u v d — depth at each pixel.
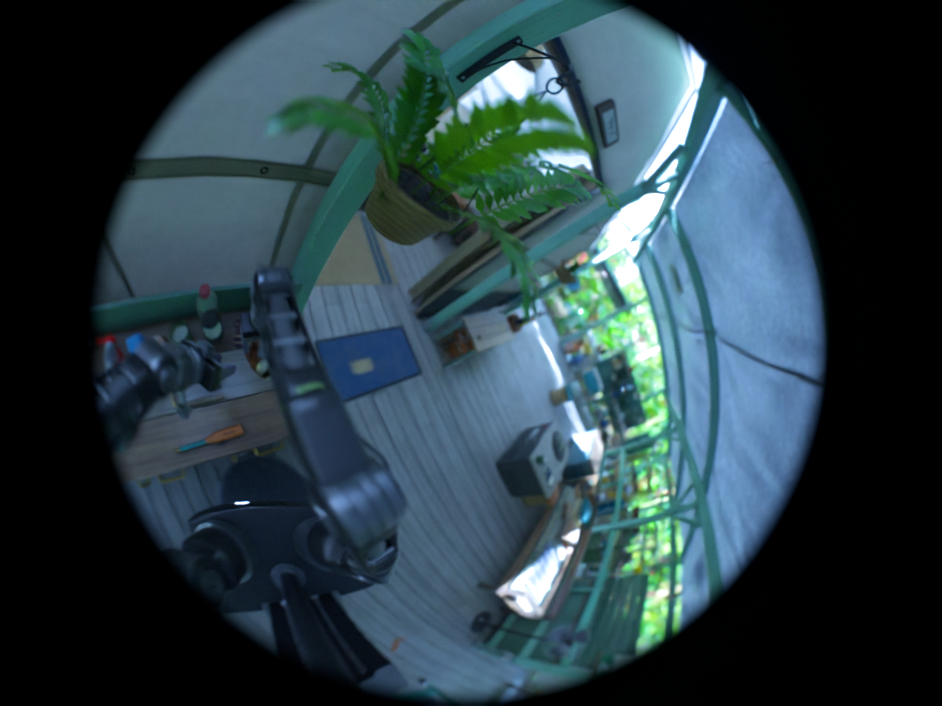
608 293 5.107
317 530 0.328
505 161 0.244
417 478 1.626
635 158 0.912
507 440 2.637
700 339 1.756
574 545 1.868
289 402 0.178
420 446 1.796
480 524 1.774
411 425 1.833
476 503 1.881
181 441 0.240
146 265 0.225
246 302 0.528
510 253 0.289
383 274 2.323
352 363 1.683
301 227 0.687
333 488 0.163
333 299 1.778
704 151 0.508
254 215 0.494
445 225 0.361
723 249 0.814
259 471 0.716
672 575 1.030
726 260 0.819
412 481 1.582
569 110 1.278
